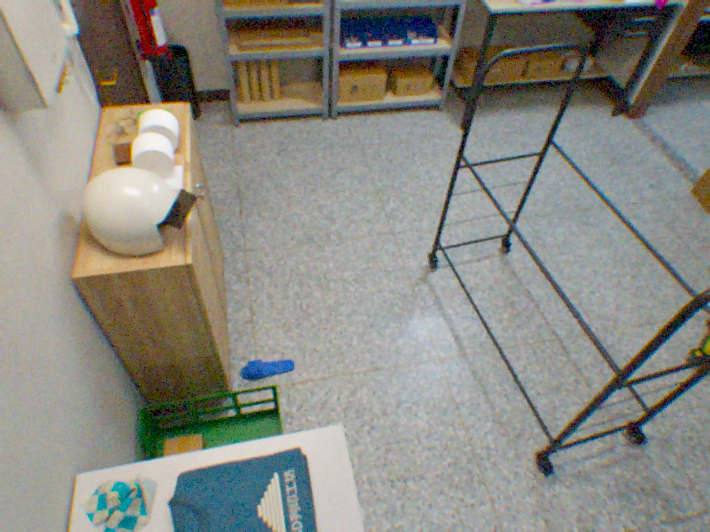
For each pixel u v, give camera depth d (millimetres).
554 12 3234
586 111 4066
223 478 1300
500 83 3867
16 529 1031
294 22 3476
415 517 2023
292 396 2329
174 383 2039
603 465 2204
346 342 2534
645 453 2250
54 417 1260
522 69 3825
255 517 1246
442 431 2261
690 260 3043
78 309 1508
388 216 3147
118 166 1791
